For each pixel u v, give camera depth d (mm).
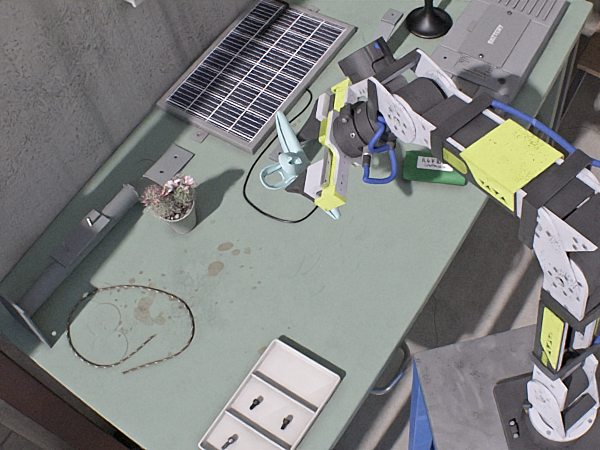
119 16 1179
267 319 1093
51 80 1108
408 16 1404
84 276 1175
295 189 911
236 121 1296
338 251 1142
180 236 1195
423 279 1097
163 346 1088
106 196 1261
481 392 979
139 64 1281
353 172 1222
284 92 1320
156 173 1262
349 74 813
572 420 838
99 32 1155
